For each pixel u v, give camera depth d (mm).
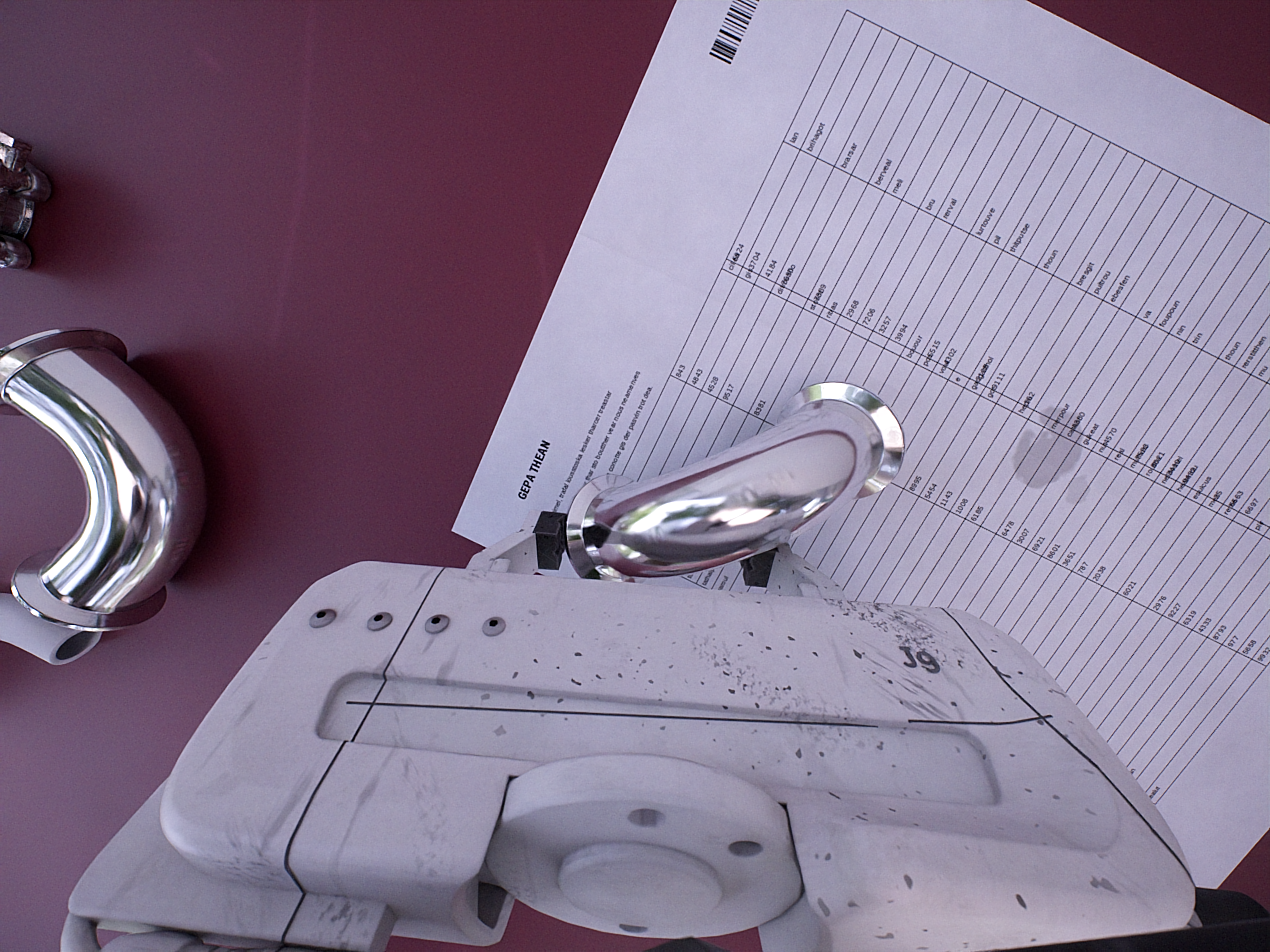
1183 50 169
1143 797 82
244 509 221
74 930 76
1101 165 176
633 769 75
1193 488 192
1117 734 210
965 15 171
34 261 209
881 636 119
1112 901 66
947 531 201
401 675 104
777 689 104
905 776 91
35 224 206
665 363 198
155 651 236
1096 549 198
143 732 245
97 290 209
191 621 232
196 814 79
